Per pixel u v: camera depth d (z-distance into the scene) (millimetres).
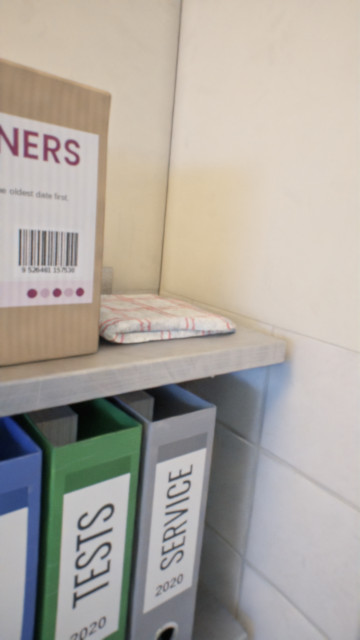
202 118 581
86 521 356
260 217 509
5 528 314
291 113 468
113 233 613
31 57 504
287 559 504
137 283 655
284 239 483
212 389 591
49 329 328
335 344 440
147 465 384
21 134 287
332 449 448
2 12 480
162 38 596
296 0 457
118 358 352
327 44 430
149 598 421
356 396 423
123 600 401
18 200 294
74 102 304
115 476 364
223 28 541
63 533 345
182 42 605
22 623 341
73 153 311
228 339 441
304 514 481
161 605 434
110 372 333
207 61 567
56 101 296
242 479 555
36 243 308
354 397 425
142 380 353
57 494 334
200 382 611
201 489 433
